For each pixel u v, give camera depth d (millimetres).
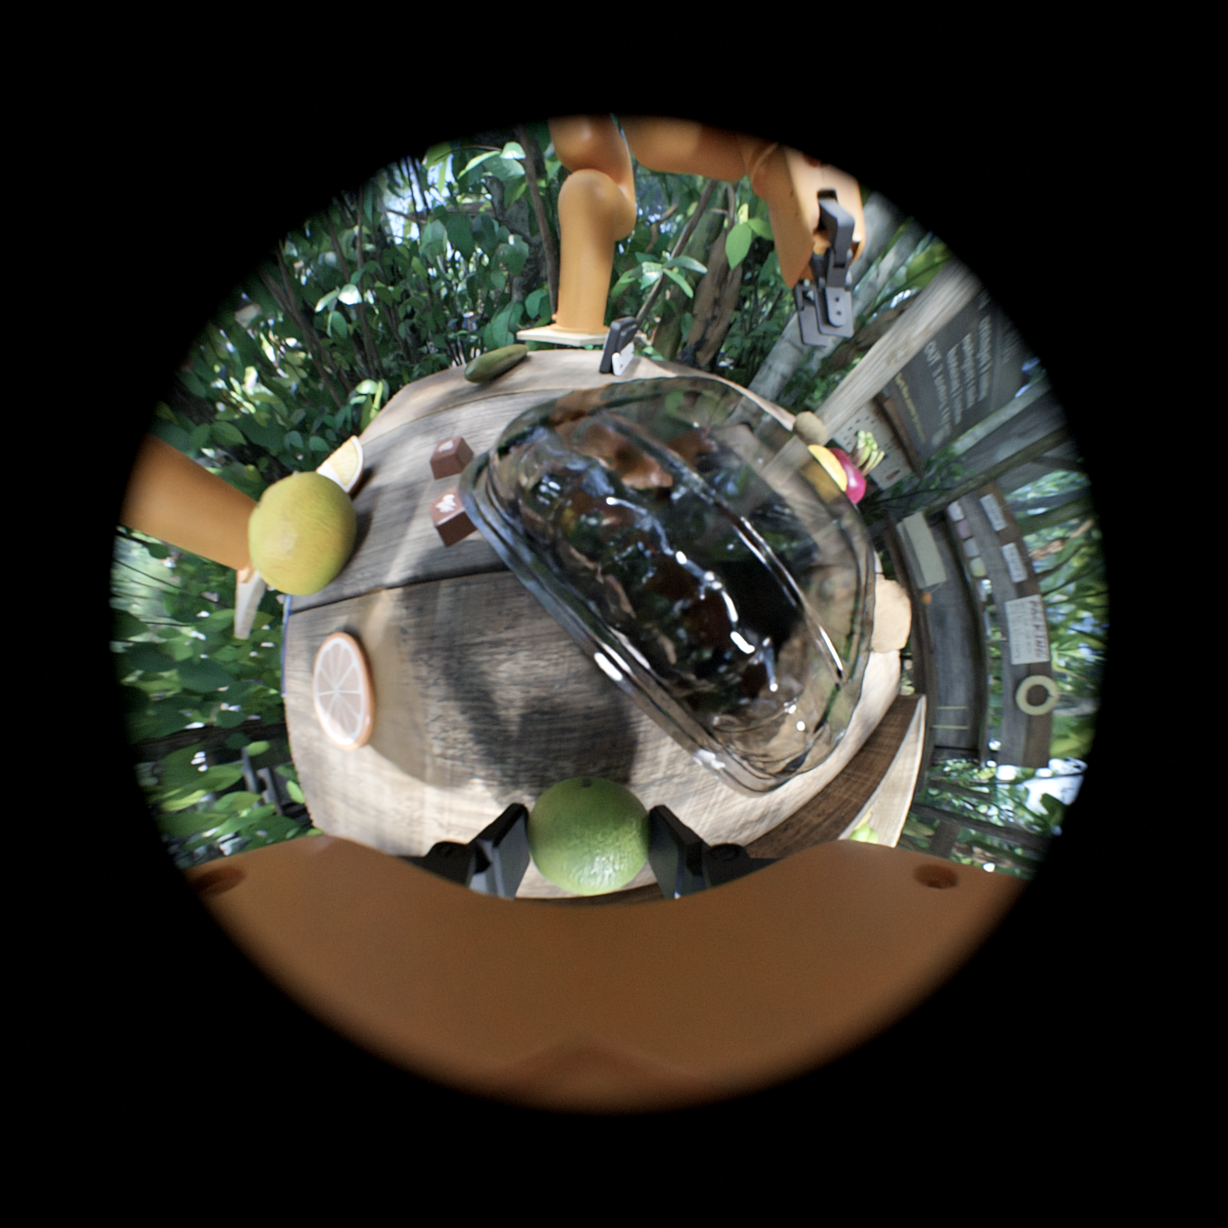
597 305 147
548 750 91
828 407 213
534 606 105
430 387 142
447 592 99
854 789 78
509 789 83
